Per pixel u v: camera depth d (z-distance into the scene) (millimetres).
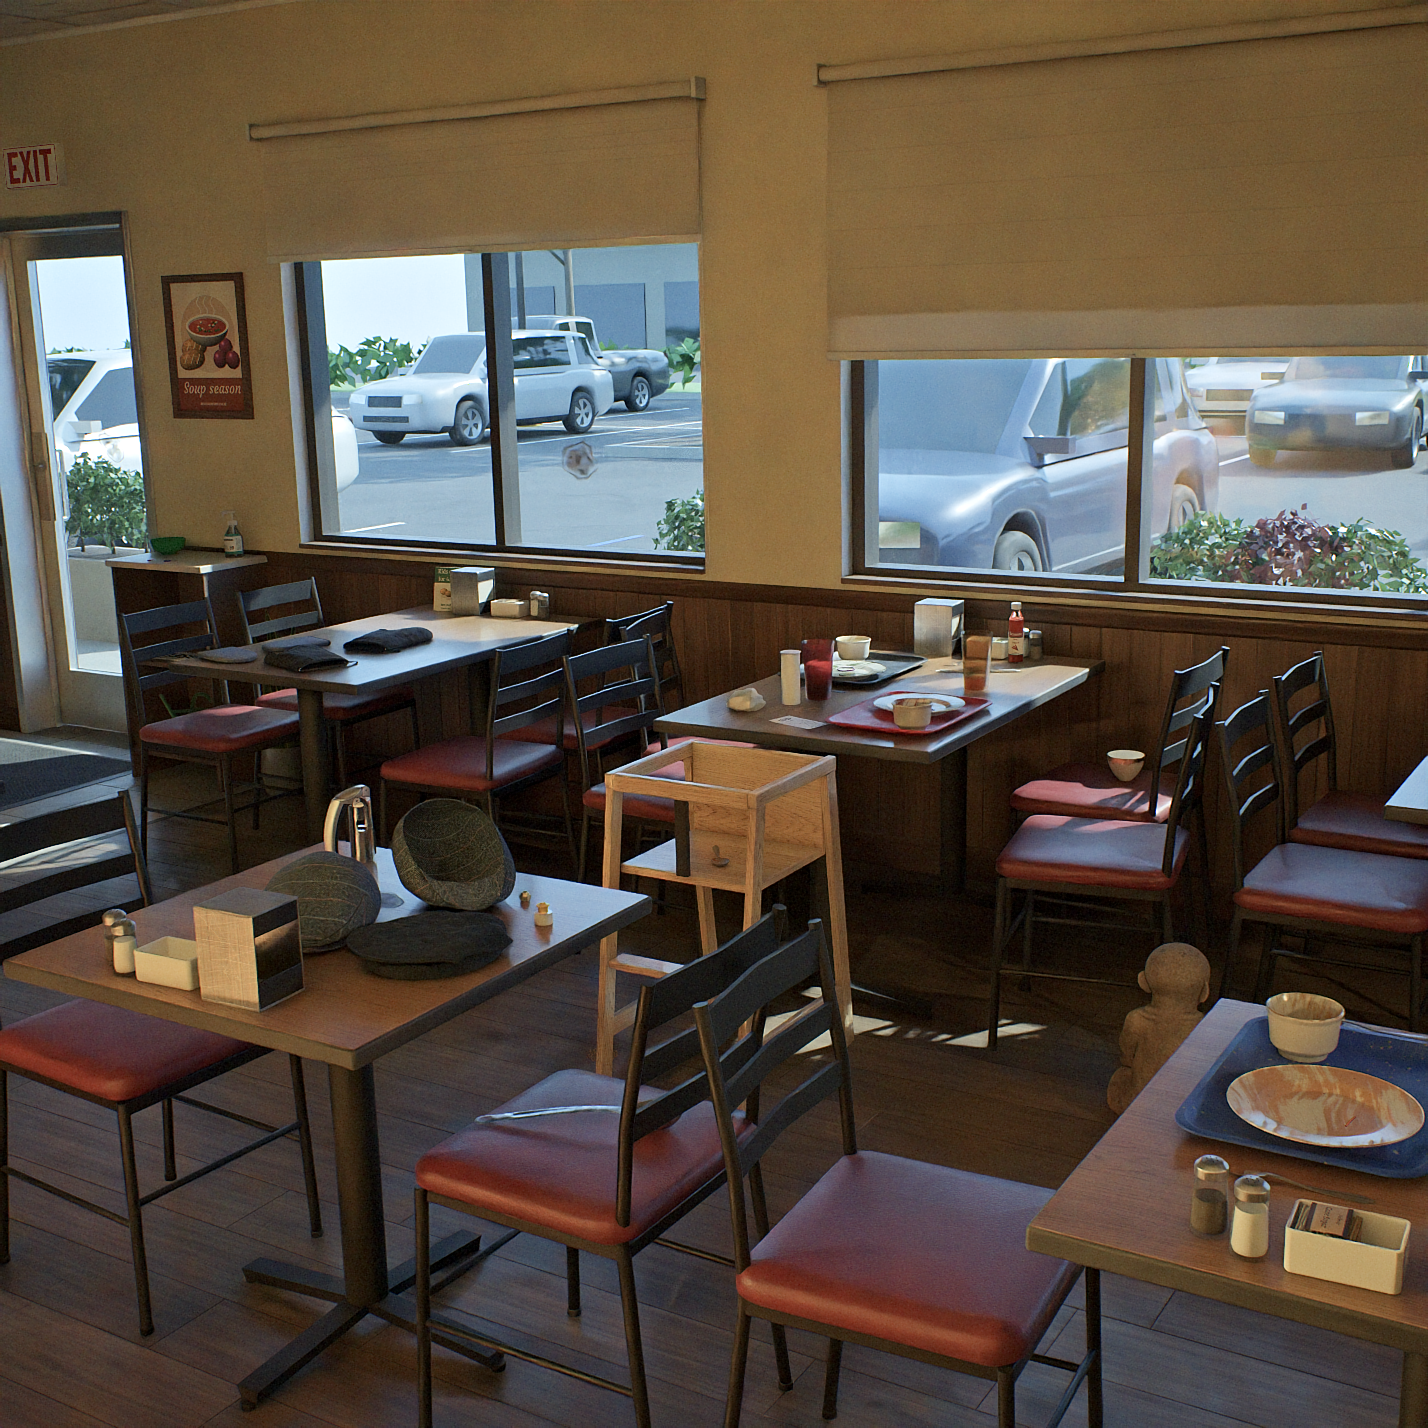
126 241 6837
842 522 5473
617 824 3978
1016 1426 2799
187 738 5559
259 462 6720
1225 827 5018
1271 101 4544
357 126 6069
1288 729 4277
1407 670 4671
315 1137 3851
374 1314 3100
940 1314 2254
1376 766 4764
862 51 5122
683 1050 2541
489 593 6091
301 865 2946
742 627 5730
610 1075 4054
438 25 5882
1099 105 4775
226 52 6392
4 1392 2954
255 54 6322
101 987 2731
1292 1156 2093
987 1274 2336
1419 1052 2349
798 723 4352
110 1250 3400
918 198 5095
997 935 4149
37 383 7530
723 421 5617
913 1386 2909
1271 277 4627
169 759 7102
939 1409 2847
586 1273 3277
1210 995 4518
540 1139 2748
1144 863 4034
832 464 5444
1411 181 4408
